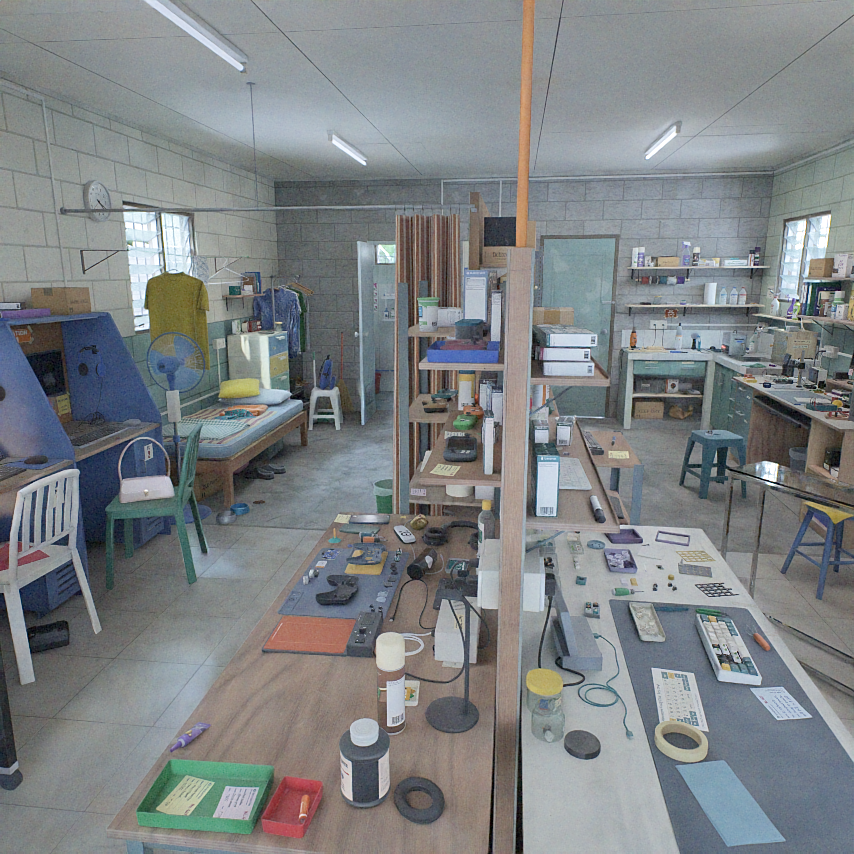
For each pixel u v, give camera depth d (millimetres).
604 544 2276
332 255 7805
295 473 5668
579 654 1570
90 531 4138
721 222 7168
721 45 3239
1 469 3135
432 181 7475
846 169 5468
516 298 1242
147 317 8189
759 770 1257
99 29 3013
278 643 1666
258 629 1751
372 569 2084
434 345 1737
